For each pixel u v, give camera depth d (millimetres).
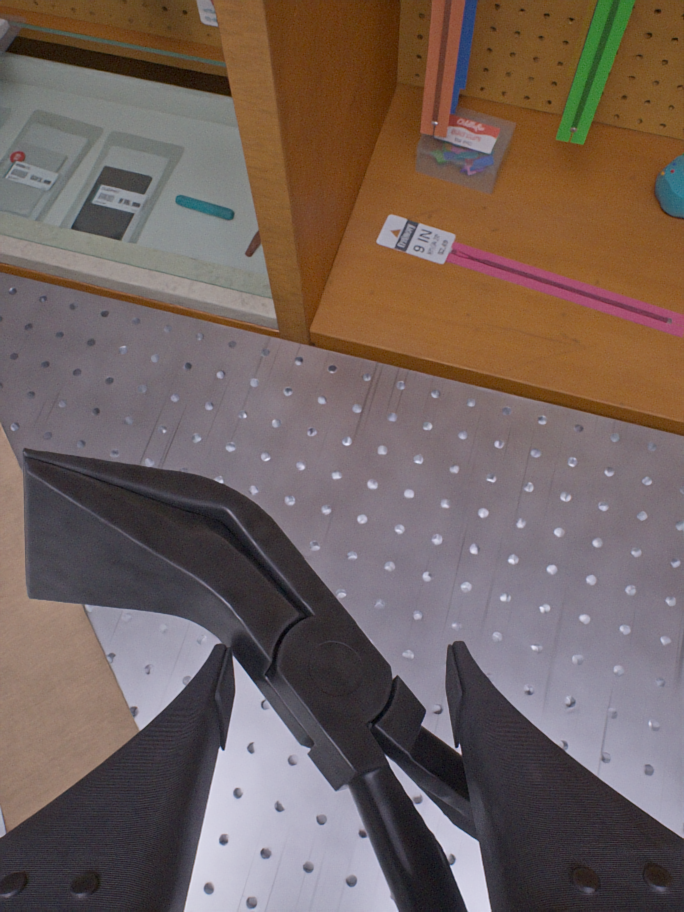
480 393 522
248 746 445
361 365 531
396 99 857
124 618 473
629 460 501
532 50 780
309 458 506
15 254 785
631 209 795
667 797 425
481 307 753
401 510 491
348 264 775
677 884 119
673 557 477
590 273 766
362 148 773
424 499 494
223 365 533
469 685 169
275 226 596
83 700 449
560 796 137
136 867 124
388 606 468
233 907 409
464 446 507
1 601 472
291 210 575
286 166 533
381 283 765
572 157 822
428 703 447
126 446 511
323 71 564
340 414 517
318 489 497
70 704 448
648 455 502
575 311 749
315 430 515
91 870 123
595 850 125
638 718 441
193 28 876
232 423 516
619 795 138
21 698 450
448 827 422
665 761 432
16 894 118
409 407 518
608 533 483
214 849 419
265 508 493
